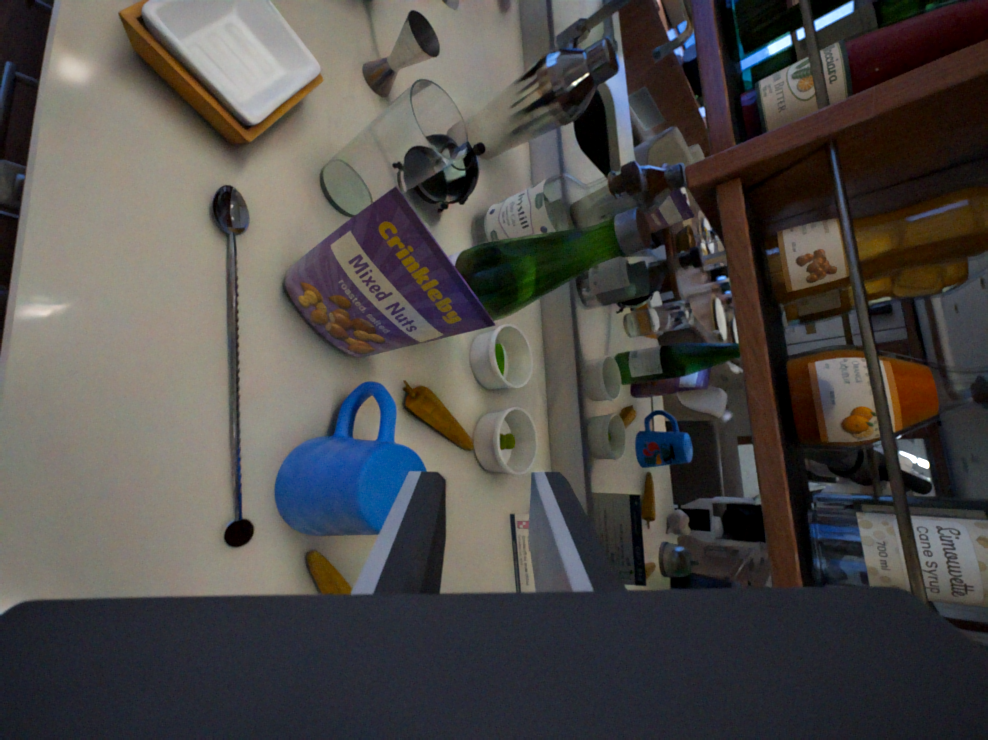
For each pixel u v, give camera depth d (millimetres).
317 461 337
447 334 365
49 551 252
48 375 261
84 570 262
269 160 391
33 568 246
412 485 95
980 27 375
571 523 79
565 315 706
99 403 277
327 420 402
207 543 313
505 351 631
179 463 306
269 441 357
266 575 341
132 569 279
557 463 689
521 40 826
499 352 594
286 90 361
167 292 315
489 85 710
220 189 347
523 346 613
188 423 314
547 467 688
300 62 386
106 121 301
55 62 284
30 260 262
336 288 344
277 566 349
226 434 333
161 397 303
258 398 355
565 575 63
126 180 305
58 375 265
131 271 300
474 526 537
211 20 343
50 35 285
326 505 316
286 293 387
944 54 392
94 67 300
